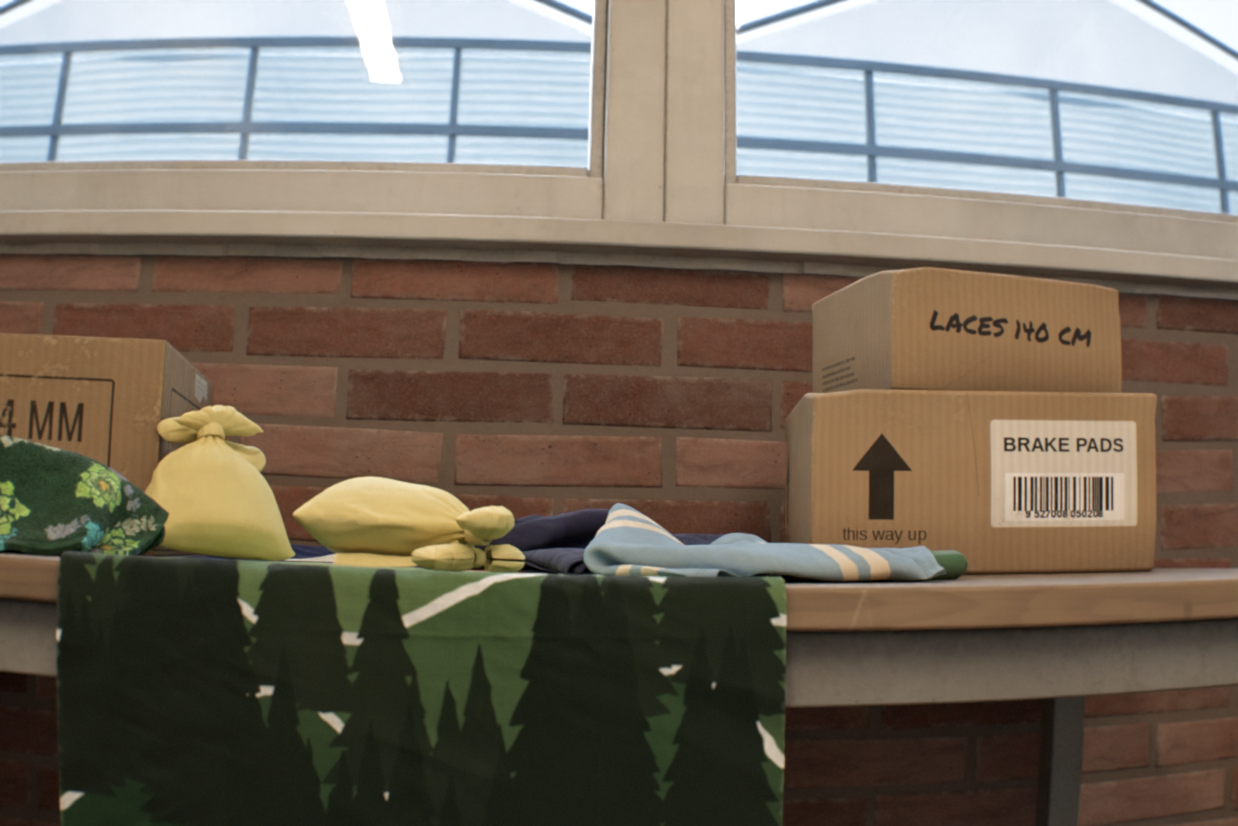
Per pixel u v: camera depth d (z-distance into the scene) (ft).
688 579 1.956
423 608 1.886
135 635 1.841
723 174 4.393
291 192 4.256
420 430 4.101
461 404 4.117
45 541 2.046
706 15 4.466
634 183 4.358
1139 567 2.941
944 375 3.098
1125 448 2.982
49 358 2.626
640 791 1.874
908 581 2.321
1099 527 2.960
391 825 1.831
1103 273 4.263
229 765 1.821
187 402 3.005
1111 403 2.997
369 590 1.888
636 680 1.898
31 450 2.136
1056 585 1.993
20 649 1.889
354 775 1.841
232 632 1.855
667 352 4.203
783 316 4.252
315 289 4.129
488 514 2.110
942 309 3.117
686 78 4.427
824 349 3.514
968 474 2.987
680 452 4.156
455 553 2.083
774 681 1.914
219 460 2.575
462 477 4.081
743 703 1.906
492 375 4.140
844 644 2.007
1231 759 4.182
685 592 1.931
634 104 4.397
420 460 4.083
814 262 4.273
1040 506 2.970
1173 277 4.274
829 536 2.984
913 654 2.014
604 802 1.865
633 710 1.891
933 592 1.970
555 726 1.879
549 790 1.864
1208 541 4.275
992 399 3.010
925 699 2.005
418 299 4.155
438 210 4.290
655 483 4.135
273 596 1.871
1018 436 2.996
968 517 2.974
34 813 3.809
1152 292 4.373
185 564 1.881
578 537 2.645
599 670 1.895
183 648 1.845
